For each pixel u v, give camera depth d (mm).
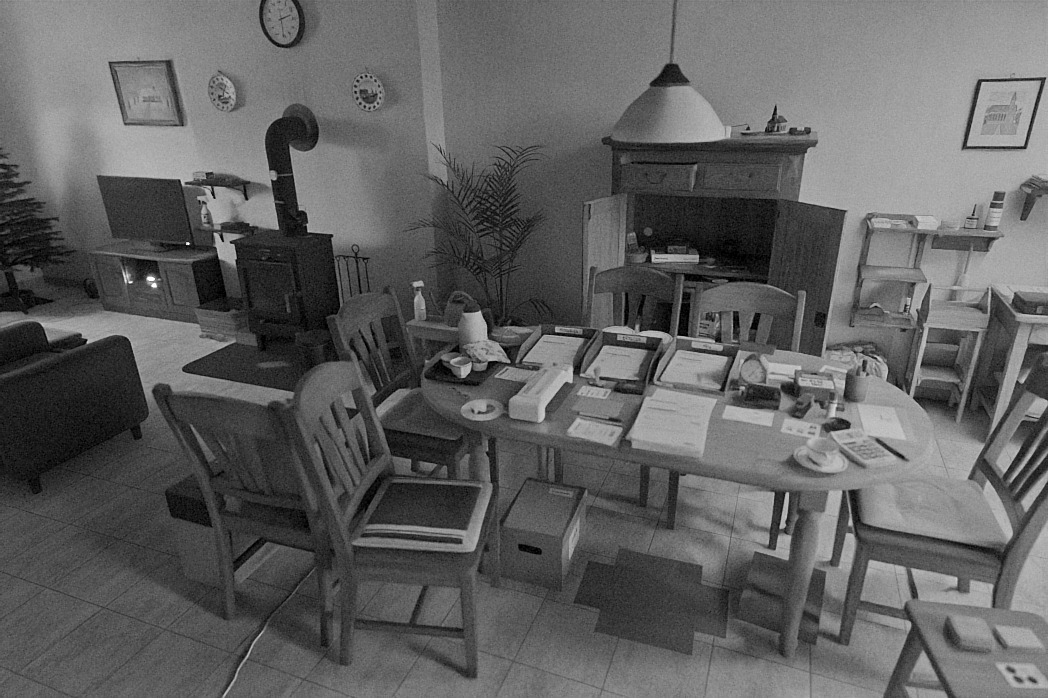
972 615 1766
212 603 2473
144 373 4474
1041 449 2002
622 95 3945
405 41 4078
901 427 2074
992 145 3370
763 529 2813
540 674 2147
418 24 4012
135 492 3161
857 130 3565
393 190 4488
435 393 2363
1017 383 3450
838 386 2352
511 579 2555
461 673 2157
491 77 4201
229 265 5299
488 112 4291
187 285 5247
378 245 4696
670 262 3768
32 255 5924
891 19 3343
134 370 3511
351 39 4206
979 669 1609
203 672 2186
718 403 2250
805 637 2248
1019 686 1565
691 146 3367
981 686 1565
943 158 3470
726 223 3911
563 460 3089
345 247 4810
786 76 3597
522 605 2429
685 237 4030
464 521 2088
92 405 3317
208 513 2389
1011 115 3299
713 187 3314
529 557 2483
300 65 4410
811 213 3137
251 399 4071
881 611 2144
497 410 2219
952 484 2252
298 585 2540
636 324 4006
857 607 2161
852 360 3737
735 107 3743
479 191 4129
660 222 4054
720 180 3290
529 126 4223
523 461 3346
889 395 2285
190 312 5341
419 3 3994
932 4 3264
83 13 5230
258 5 4366
